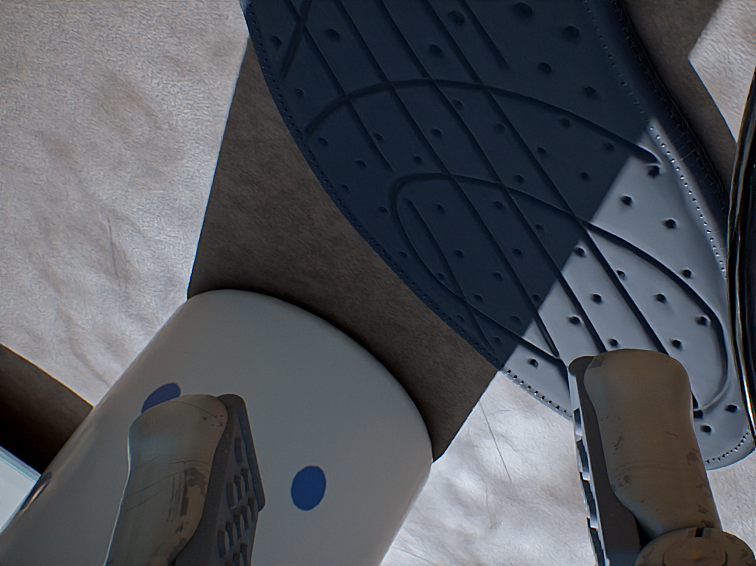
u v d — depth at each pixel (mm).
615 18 327
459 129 365
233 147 420
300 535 424
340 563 433
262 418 430
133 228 468
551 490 460
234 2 383
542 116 350
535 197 369
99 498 416
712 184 347
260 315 448
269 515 420
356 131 382
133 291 491
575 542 472
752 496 419
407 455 453
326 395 439
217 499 200
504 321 404
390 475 448
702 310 369
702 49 328
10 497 627
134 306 497
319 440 433
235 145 419
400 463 451
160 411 215
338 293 443
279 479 424
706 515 189
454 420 458
